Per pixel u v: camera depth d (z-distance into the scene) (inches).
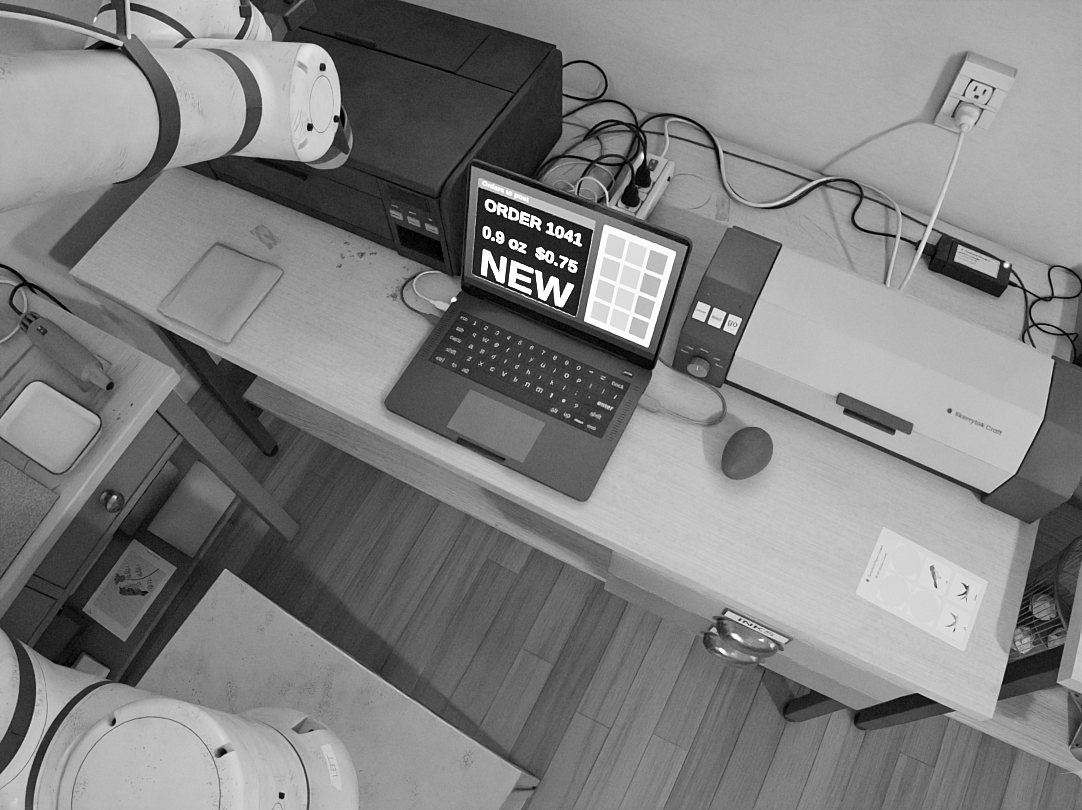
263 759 23.84
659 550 37.36
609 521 38.10
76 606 57.45
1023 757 59.36
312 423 65.97
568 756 60.82
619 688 63.29
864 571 36.61
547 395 40.99
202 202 48.68
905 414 35.79
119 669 55.17
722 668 63.86
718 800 58.94
